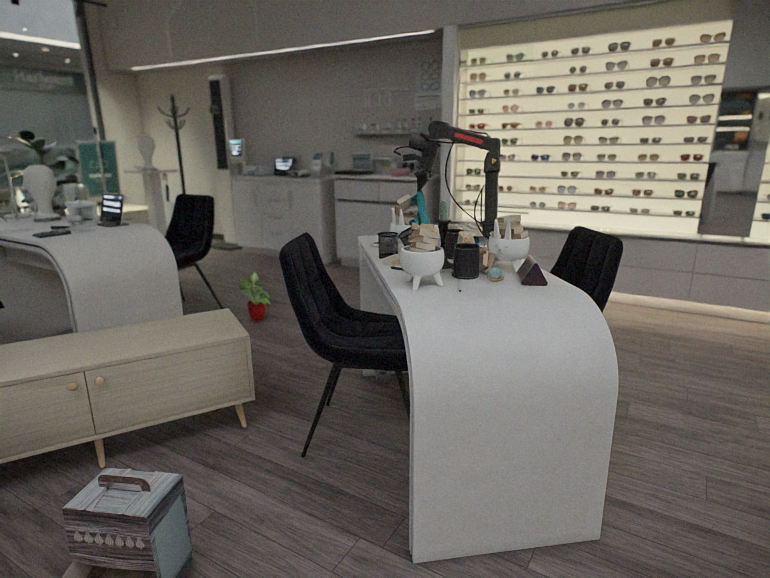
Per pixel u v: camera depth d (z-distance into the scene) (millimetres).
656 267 3582
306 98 5256
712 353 2938
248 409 2389
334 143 5211
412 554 1517
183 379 2015
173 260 2941
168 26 5521
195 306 3884
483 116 4186
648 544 1580
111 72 6276
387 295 1720
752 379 2625
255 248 5633
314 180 4886
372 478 1893
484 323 1457
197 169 6375
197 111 6125
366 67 4814
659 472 1912
